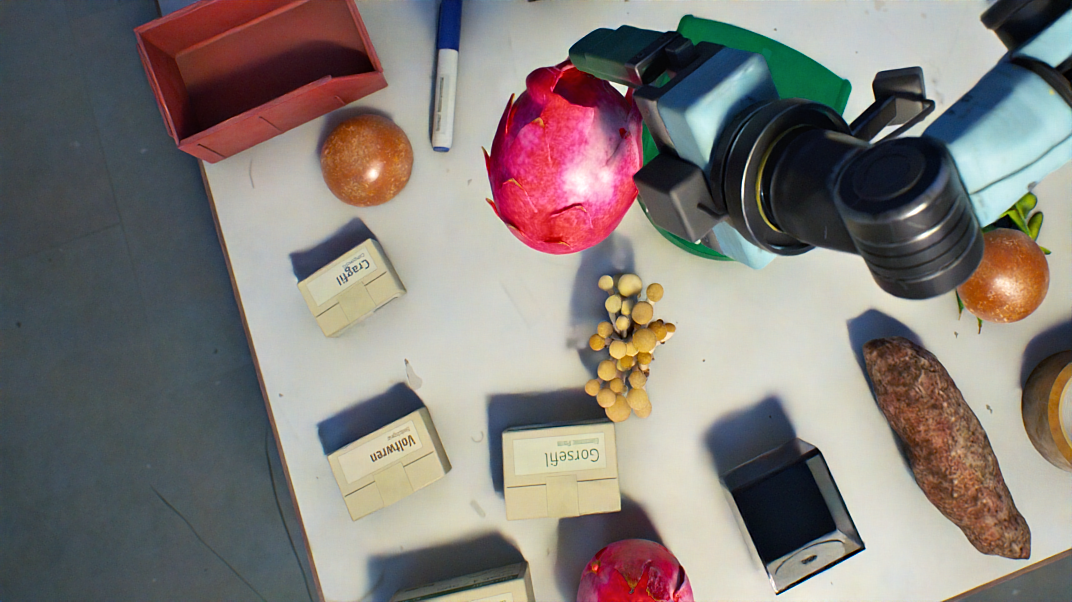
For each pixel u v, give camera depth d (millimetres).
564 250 563
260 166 844
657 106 458
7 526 1504
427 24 869
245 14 842
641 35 505
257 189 840
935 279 374
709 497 807
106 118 1615
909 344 787
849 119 864
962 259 373
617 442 813
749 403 821
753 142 422
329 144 822
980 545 765
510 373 820
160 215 1590
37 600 1488
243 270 828
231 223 835
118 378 1545
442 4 857
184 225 1588
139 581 1496
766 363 827
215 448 1531
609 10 875
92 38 1637
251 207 838
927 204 357
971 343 834
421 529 797
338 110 854
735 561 799
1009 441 821
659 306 832
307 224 836
